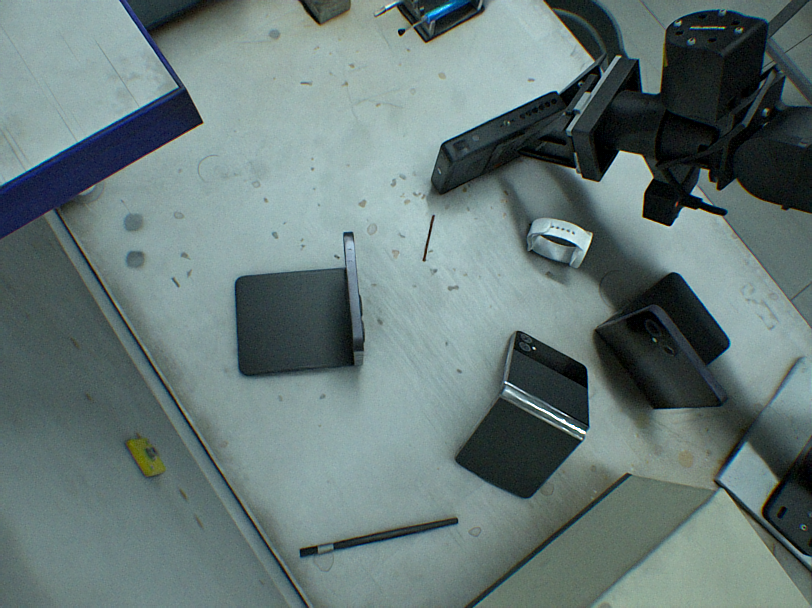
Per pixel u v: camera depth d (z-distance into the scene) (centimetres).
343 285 60.7
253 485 56.5
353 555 55.9
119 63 17.6
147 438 44.7
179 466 47.5
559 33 71.6
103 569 27.6
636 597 40.7
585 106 50.5
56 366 37.4
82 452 33.3
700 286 65.7
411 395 59.9
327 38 68.3
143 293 59.6
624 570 42.1
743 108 40.4
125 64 17.6
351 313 47.3
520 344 58.9
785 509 59.0
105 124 17.1
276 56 67.1
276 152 64.4
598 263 65.1
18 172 16.6
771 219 155.1
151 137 18.6
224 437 57.2
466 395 60.4
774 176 41.3
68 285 50.1
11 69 17.2
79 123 17.1
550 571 49.9
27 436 28.8
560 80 70.1
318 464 57.5
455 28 70.3
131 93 17.4
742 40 38.6
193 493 46.5
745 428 62.5
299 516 56.2
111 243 60.4
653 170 53.3
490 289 63.2
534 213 65.8
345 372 59.8
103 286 60.8
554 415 52.4
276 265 61.6
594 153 51.2
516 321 62.7
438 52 69.3
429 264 63.2
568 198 66.6
